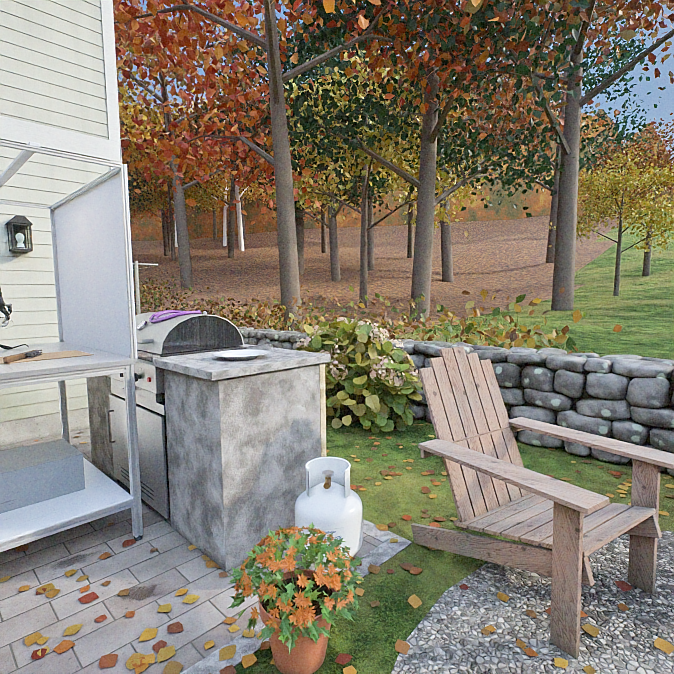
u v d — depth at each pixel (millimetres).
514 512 1891
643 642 1500
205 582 1850
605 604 1685
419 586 1808
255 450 1988
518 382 3520
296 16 11137
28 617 1661
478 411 2123
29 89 3638
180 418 2121
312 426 2229
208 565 1959
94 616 1661
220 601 1733
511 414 3537
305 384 2180
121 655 1478
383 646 1502
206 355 2290
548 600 1711
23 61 3601
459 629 1570
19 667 1435
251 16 10964
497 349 3865
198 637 1551
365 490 2706
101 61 4009
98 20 3974
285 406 2097
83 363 1980
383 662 1436
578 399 3254
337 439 3675
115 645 1521
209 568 1945
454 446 1854
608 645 1489
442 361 2109
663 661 1421
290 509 2155
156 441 2302
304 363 2141
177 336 2311
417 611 1665
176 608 1697
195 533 2097
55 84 3764
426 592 1771
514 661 1430
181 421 2116
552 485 1459
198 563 1983
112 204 2182
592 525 1624
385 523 2311
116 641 1538
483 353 3685
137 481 2159
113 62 4066
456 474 1929
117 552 2078
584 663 1418
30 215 3689
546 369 3367
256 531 2016
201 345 2411
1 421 3625
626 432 2957
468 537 1825
